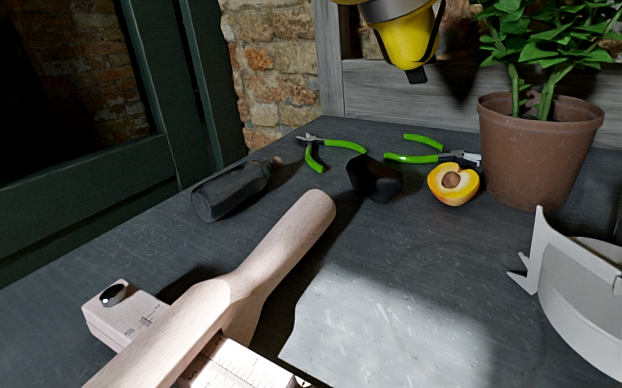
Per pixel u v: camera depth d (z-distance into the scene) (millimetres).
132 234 260
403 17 231
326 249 232
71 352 164
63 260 233
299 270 213
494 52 261
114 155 598
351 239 242
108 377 116
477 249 225
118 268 222
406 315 177
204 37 717
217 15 745
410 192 305
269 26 704
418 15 237
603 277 143
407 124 513
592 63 218
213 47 742
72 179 540
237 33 759
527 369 147
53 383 150
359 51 622
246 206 293
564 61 228
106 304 157
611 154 368
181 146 729
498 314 175
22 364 159
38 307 193
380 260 219
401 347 159
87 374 153
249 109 828
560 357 151
